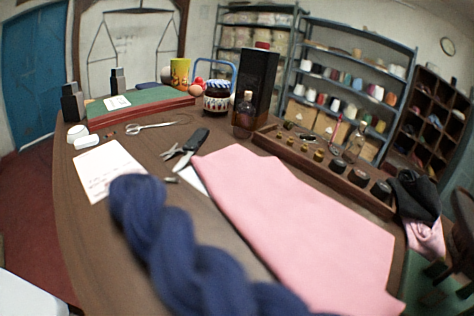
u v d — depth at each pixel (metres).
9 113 1.040
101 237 0.168
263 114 0.456
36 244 0.667
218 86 0.442
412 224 0.205
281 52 2.412
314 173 0.318
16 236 0.588
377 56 1.756
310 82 2.662
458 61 0.754
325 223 0.231
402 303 0.101
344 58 2.068
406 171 0.261
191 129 0.414
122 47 2.019
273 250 0.183
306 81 2.702
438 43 0.919
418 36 1.133
